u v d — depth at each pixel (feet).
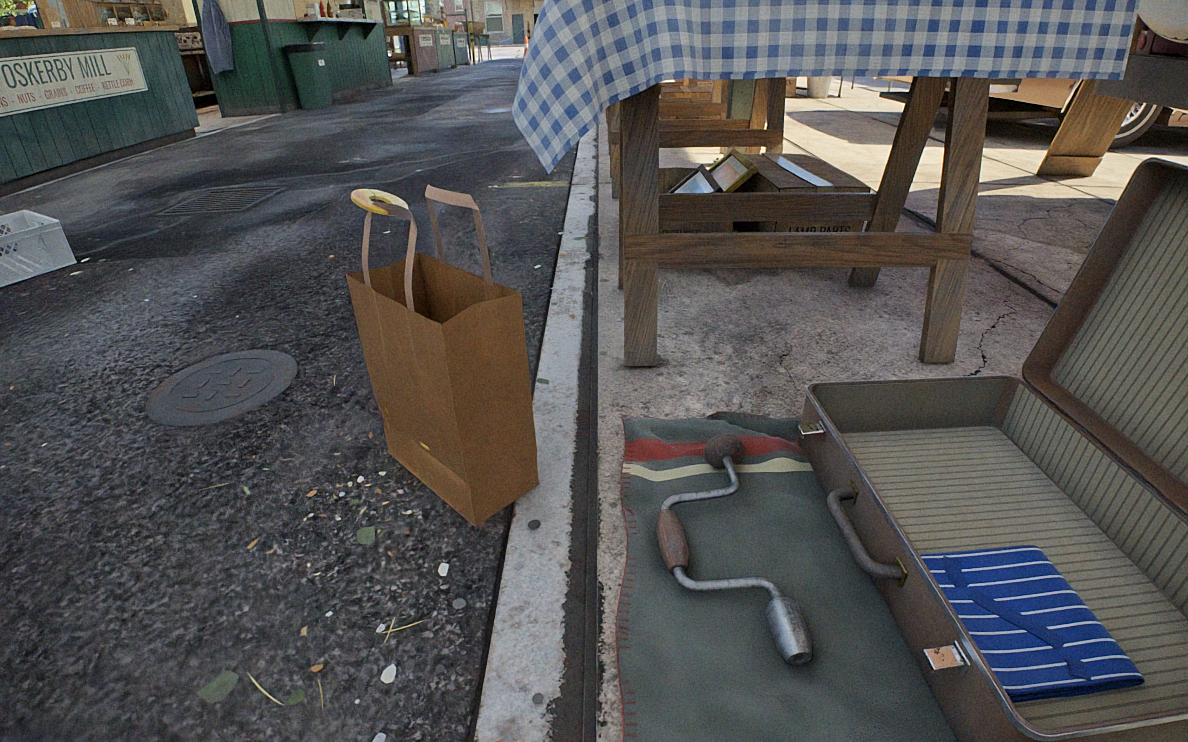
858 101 17.830
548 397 3.509
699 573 2.331
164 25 13.511
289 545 2.512
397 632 2.133
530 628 2.147
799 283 4.951
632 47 2.504
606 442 3.115
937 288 3.569
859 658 1.977
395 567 2.403
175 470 2.967
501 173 9.079
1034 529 2.416
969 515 2.508
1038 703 1.762
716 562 2.376
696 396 3.477
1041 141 11.599
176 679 1.953
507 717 1.855
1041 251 5.609
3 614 2.163
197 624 2.154
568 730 1.815
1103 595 2.101
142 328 4.518
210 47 17.936
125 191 9.339
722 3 2.446
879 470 2.792
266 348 4.148
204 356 4.069
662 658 2.004
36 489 2.835
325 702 1.894
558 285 5.025
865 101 17.853
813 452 2.820
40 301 5.139
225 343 4.238
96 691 1.900
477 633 2.128
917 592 1.930
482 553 2.464
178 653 2.043
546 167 2.676
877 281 4.964
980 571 2.202
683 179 6.405
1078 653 1.868
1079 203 7.246
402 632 2.133
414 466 2.894
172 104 14.074
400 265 2.713
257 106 19.185
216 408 3.472
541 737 1.797
